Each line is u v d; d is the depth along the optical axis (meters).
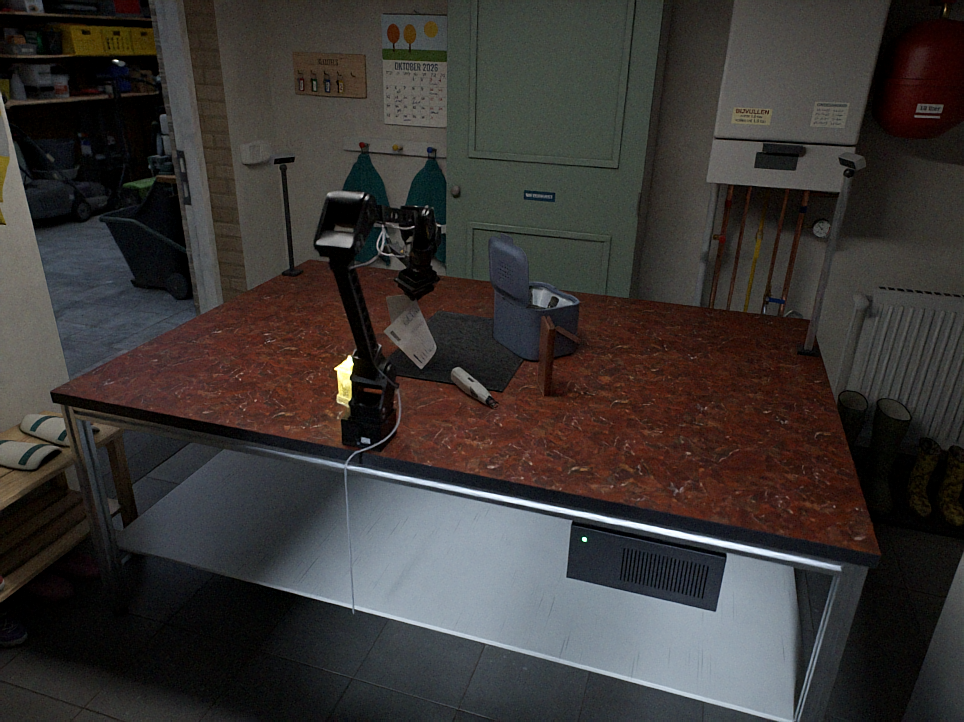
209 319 2.299
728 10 2.549
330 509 2.237
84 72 7.104
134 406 1.760
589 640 1.777
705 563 1.828
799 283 2.826
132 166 7.213
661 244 2.931
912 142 2.533
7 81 6.187
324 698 1.882
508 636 1.782
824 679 1.479
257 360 2.023
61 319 4.250
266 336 2.183
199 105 2.965
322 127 3.191
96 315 4.322
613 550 1.898
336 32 3.009
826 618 1.427
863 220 2.673
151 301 4.568
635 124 2.473
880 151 2.572
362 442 1.601
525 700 1.891
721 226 2.759
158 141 6.968
